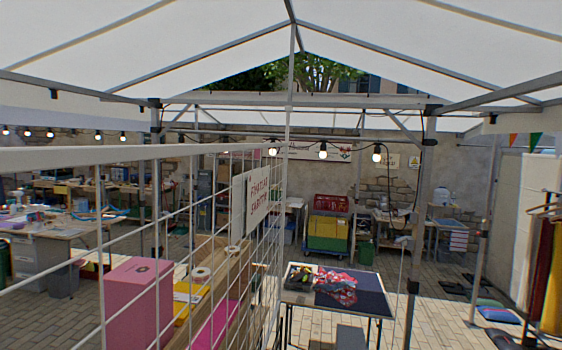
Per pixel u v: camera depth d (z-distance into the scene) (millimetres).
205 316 762
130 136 5517
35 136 5955
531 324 2754
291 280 2013
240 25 1437
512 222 3032
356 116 4059
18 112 1735
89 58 1345
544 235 2079
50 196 6045
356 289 2013
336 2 1170
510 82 1289
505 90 818
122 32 1199
